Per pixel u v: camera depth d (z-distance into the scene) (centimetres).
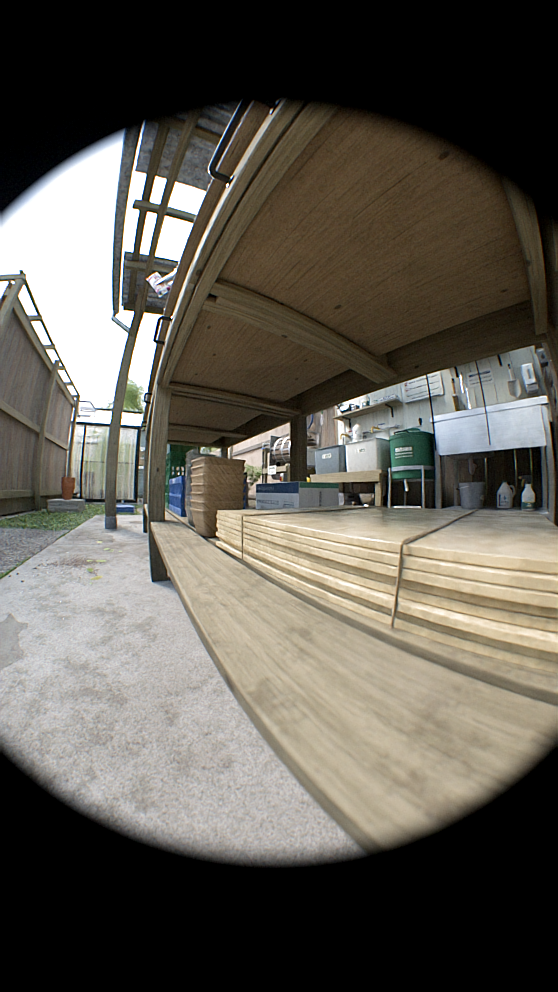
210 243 24.8
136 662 32.1
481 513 32.4
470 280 25.8
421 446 165.0
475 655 9.9
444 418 141.4
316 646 14.0
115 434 166.1
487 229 15.4
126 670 29.4
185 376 72.7
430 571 13.4
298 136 9.3
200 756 16.6
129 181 59.0
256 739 20.0
